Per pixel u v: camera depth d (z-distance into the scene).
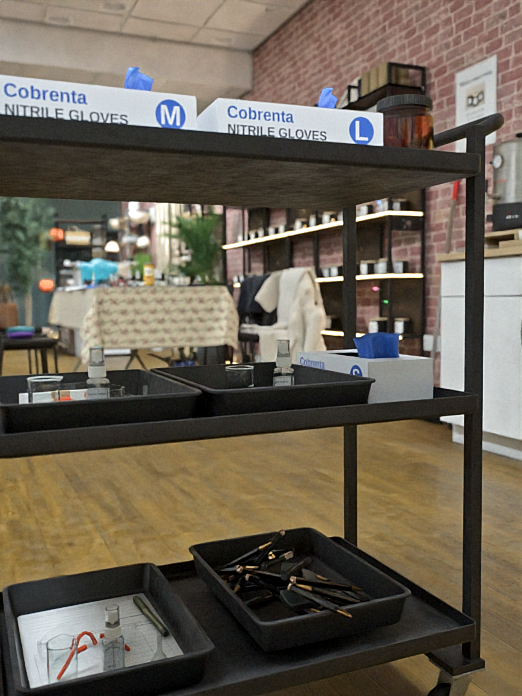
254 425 0.864
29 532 2.013
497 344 2.804
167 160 0.847
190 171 0.922
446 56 3.754
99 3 5.131
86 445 0.784
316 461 2.834
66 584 1.154
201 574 1.198
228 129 0.851
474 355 1.017
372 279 4.356
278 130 0.874
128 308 3.957
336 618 0.984
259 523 2.064
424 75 3.897
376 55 4.374
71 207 18.376
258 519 2.101
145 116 0.812
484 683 1.196
